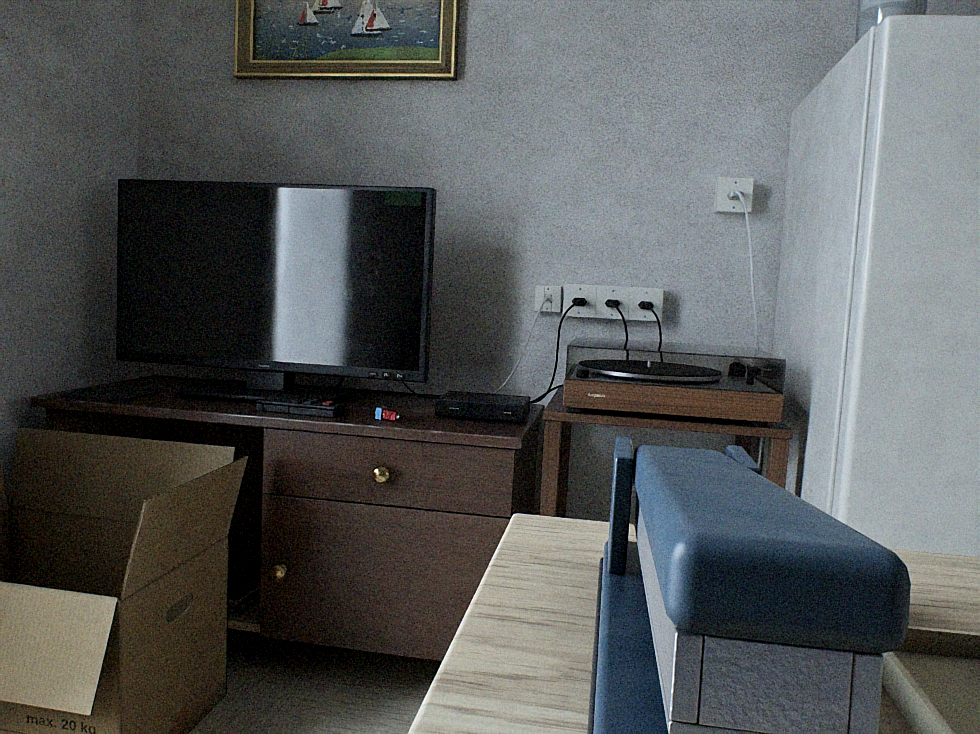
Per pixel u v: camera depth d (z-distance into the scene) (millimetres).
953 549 1107
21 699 1096
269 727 1377
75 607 1128
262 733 1357
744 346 1731
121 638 1135
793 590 74
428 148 1810
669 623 87
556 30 1740
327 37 1818
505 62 1765
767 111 1682
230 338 1678
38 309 1630
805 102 1524
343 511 1460
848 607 74
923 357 1092
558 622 176
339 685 1536
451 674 150
